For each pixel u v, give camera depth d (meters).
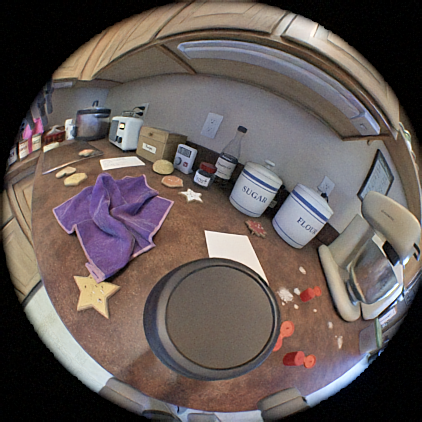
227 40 0.083
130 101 0.474
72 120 0.255
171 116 0.476
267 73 0.198
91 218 0.132
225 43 0.093
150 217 0.197
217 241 0.220
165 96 0.425
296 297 0.171
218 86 0.349
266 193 0.305
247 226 0.305
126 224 0.138
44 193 0.078
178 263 0.157
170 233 0.193
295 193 0.301
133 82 0.390
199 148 0.498
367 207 0.202
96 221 0.119
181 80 0.361
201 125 0.464
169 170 0.351
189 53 0.142
